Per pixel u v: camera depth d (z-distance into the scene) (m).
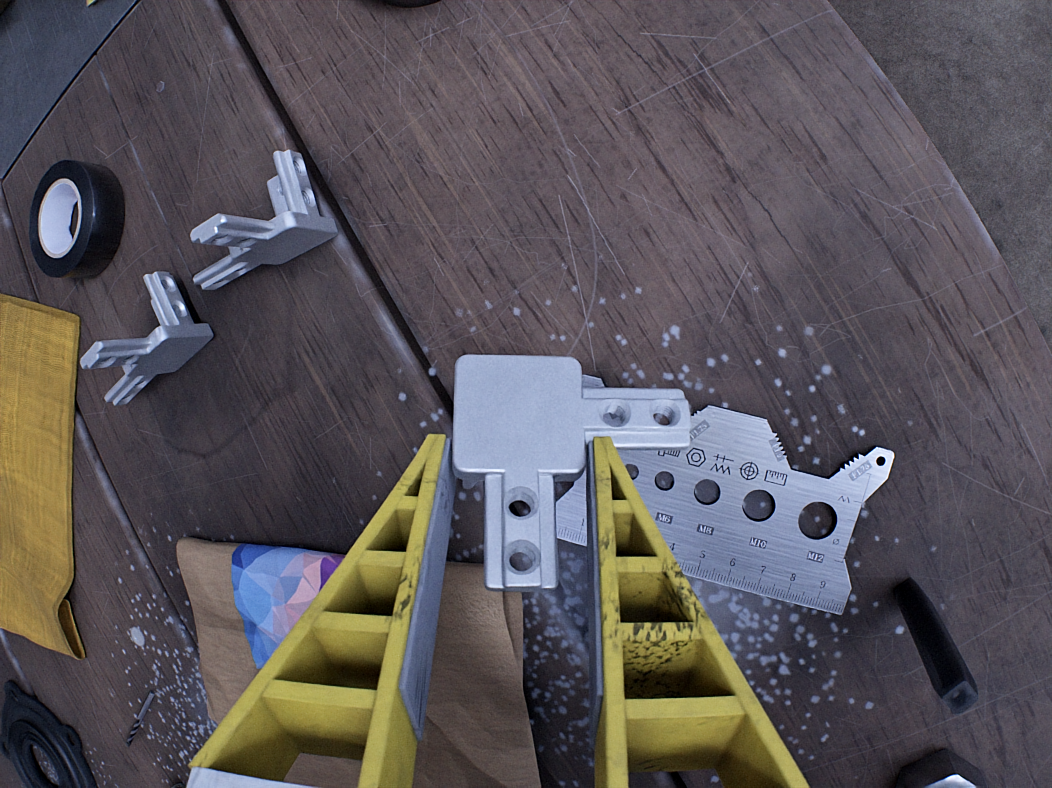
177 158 0.274
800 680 0.211
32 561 0.335
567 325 0.226
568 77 0.218
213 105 0.265
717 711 0.100
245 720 0.101
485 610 0.220
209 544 0.271
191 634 0.300
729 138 0.204
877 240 0.192
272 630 0.256
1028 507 0.182
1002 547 0.186
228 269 0.244
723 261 0.208
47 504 0.325
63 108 0.299
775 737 0.095
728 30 0.199
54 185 0.277
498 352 0.235
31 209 0.284
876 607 0.201
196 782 0.090
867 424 0.198
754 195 0.203
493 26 0.224
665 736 0.105
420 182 0.238
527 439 0.158
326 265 0.253
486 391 0.163
